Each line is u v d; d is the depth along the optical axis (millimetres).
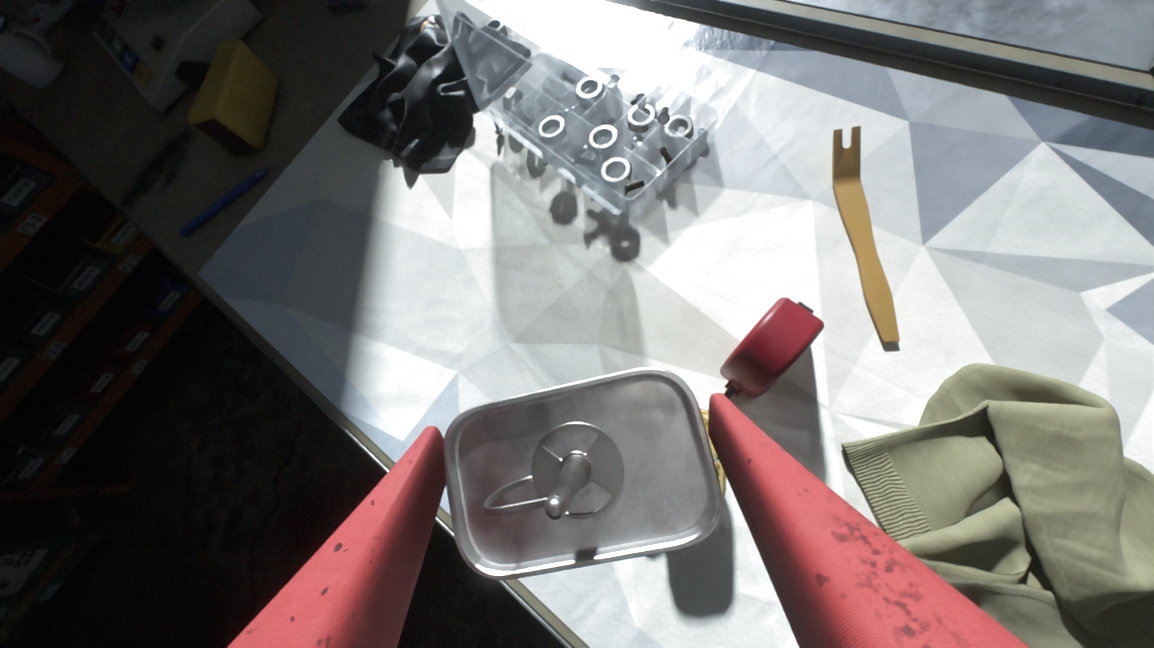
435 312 376
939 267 287
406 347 371
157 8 610
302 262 436
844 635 54
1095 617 208
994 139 306
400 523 84
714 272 325
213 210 491
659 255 341
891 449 256
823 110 347
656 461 105
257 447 1522
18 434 1308
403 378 361
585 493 107
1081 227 274
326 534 1348
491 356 348
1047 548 216
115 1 664
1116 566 199
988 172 299
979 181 299
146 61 598
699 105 379
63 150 642
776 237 322
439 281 386
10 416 1311
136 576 1469
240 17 594
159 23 597
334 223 444
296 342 403
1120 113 292
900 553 60
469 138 436
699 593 260
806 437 273
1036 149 297
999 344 264
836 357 284
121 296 1380
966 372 260
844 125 338
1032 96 310
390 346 375
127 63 612
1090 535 206
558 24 460
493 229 390
